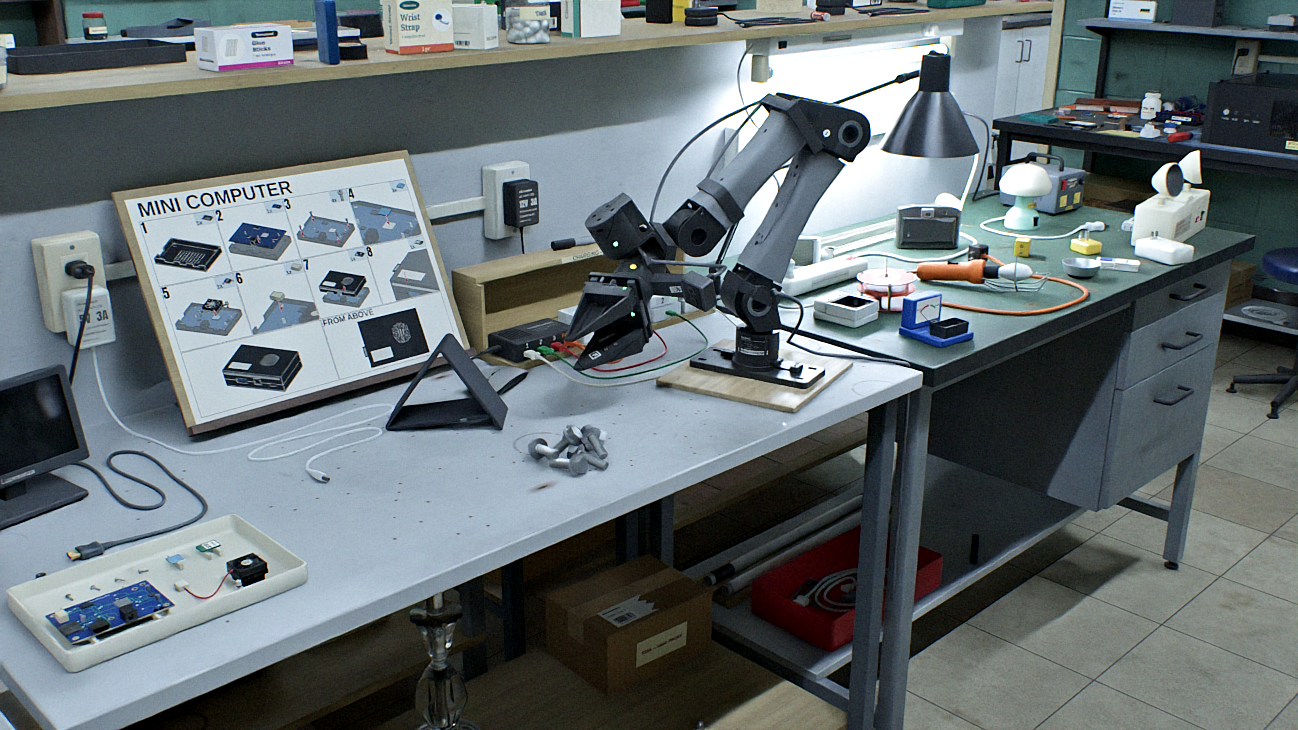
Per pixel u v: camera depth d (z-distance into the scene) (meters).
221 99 1.683
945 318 2.113
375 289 1.803
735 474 2.992
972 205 2.926
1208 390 2.787
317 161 1.806
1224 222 4.490
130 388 1.694
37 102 1.404
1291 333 4.129
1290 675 2.529
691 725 2.072
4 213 1.528
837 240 2.562
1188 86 4.468
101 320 1.569
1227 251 2.577
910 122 1.912
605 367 1.880
